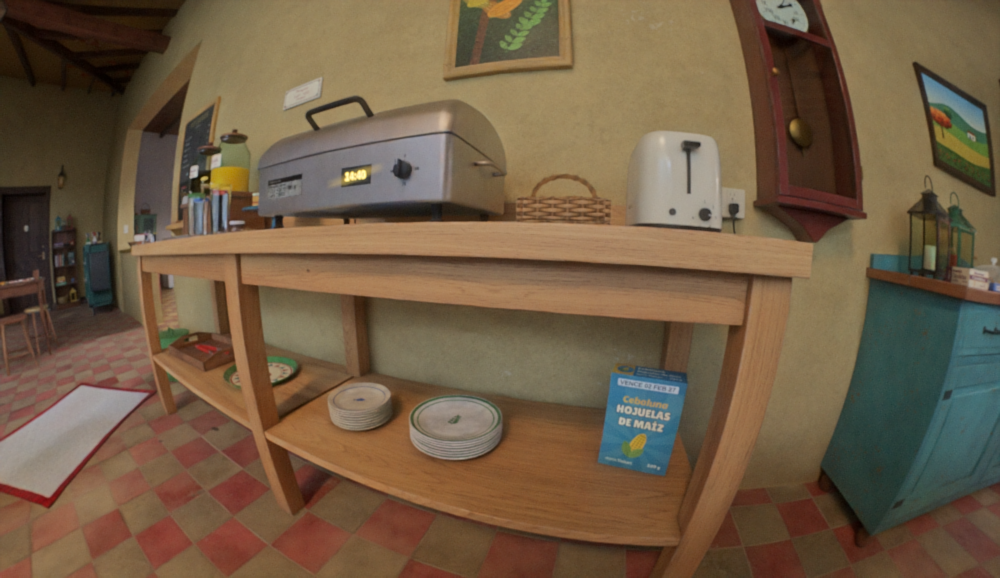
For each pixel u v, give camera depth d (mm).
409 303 1169
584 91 903
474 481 668
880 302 633
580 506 587
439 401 921
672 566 470
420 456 746
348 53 1101
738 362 409
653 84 841
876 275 641
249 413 743
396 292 551
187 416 1146
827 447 798
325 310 1293
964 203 405
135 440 794
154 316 1057
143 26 1489
